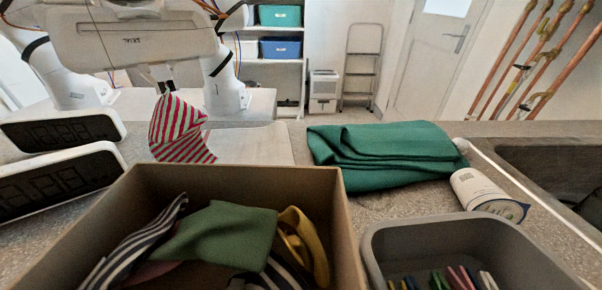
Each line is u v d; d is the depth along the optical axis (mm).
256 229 228
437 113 1536
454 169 433
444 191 421
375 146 469
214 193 310
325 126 480
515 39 1017
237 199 316
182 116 343
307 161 487
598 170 611
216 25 660
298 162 483
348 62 2479
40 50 692
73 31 271
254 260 205
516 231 262
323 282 234
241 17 672
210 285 273
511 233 266
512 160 582
